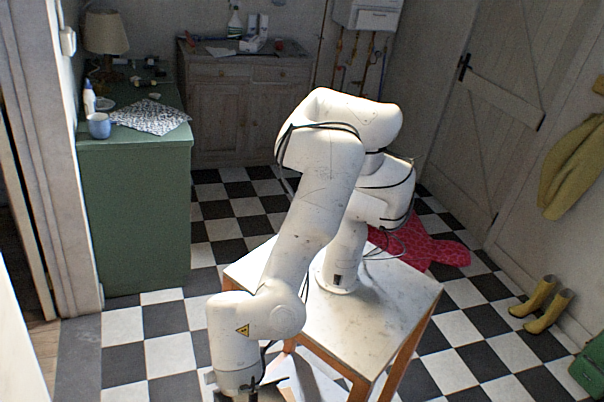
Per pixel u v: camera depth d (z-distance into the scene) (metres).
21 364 0.696
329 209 0.649
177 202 1.899
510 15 2.449
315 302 1.097
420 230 2.845
